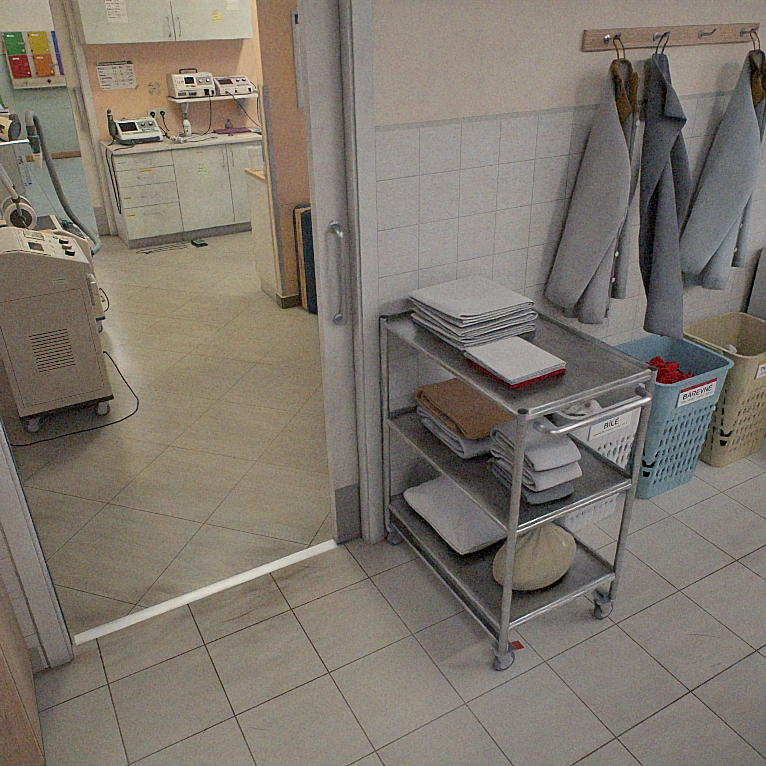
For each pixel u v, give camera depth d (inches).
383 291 89.31
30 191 316.50
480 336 82.25
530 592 86.49
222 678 85.56
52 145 380.67
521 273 99.54
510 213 94.25
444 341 83.52
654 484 113.51
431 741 77.84
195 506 115.10
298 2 73.27
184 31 226.28
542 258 100.35
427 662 87.17
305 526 110.26
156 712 81.58
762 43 104.56
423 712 81.04
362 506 104.04
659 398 104.48
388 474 99.90
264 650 89.18
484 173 89.60
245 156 241.67
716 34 98.53
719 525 108.95
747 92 100.48
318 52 75.25
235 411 141.88
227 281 208.99
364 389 93.93
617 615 93.35
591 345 81.93
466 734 78.52
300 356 163.63
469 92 83.86
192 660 87.99
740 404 115.41
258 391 149.09
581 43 88.85
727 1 97.91
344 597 96.94
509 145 89.74
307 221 174.00
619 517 111.00
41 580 81.65
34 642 85.05
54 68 364.01
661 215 96.86
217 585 99.15
